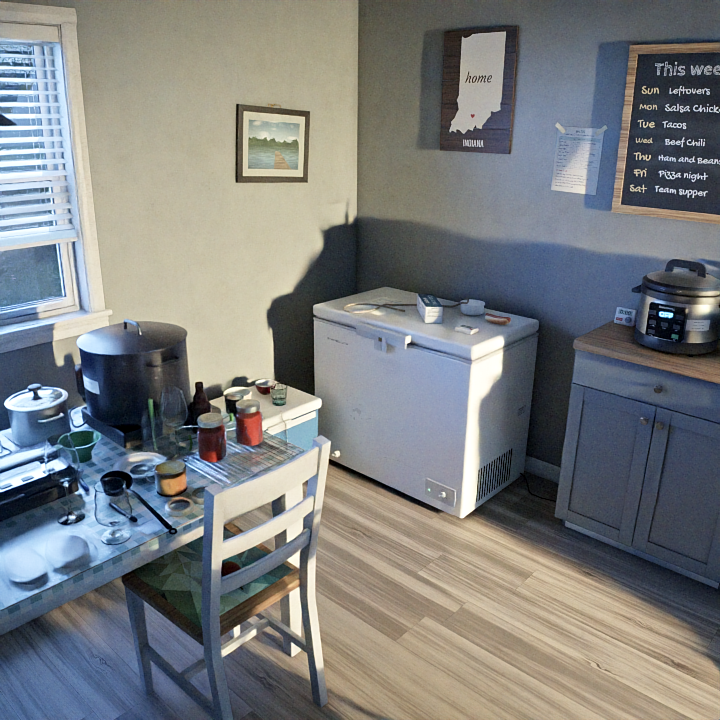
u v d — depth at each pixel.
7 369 2.621
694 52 2.491
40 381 2.734
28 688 2.111
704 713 2.036
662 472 2.561
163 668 1.971
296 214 3.556
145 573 1.975
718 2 2.408
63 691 2.106
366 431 3.310
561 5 2.807
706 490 2.458
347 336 3.240
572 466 2.819
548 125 2.983
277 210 3.454
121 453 2.065
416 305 3.341
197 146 3.020
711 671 2.199
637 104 2.689
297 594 2.206
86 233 2.716
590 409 2.708
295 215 3.552
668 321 2.431
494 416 3.022
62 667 2.202
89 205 2.699
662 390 2.478
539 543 2.904
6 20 2.315
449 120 3.304
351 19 3.512
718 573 2.490
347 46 3.537
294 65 3.311
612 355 2.556
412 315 3.182
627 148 2.761
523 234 3.202
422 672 2.212
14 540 1.626
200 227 3.135
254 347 3.558
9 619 1.406
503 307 3.376
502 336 2.909
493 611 2.496
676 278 2.439
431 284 3.650
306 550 1.911
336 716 2.040
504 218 3.250
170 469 1.836
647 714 2.039
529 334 3.115
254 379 3.611
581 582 2.653
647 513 2.635
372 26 3.496
